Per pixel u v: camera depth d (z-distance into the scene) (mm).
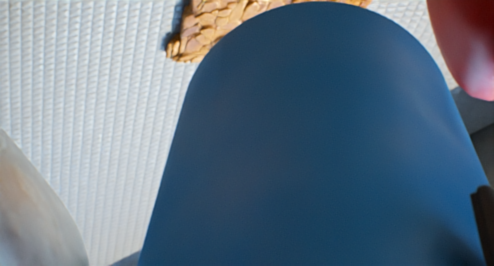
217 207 178
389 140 181
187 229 181
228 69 212
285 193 169
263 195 171
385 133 182
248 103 197
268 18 220
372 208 163
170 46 490
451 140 199
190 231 179
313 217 162
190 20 474
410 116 192
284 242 159
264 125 188
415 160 180
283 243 159
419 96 202
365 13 220
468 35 421
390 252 155
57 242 385
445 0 428
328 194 166
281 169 174
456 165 191
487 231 156
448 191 180
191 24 477
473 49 422
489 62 420
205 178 188
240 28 223
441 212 172
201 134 202
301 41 208
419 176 176
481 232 157
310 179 170
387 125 185
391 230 159
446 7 429
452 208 176
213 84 213
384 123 185
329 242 156
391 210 164
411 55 215
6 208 366
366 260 152
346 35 210
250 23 222
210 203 181
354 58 202
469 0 416
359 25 215
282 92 194
